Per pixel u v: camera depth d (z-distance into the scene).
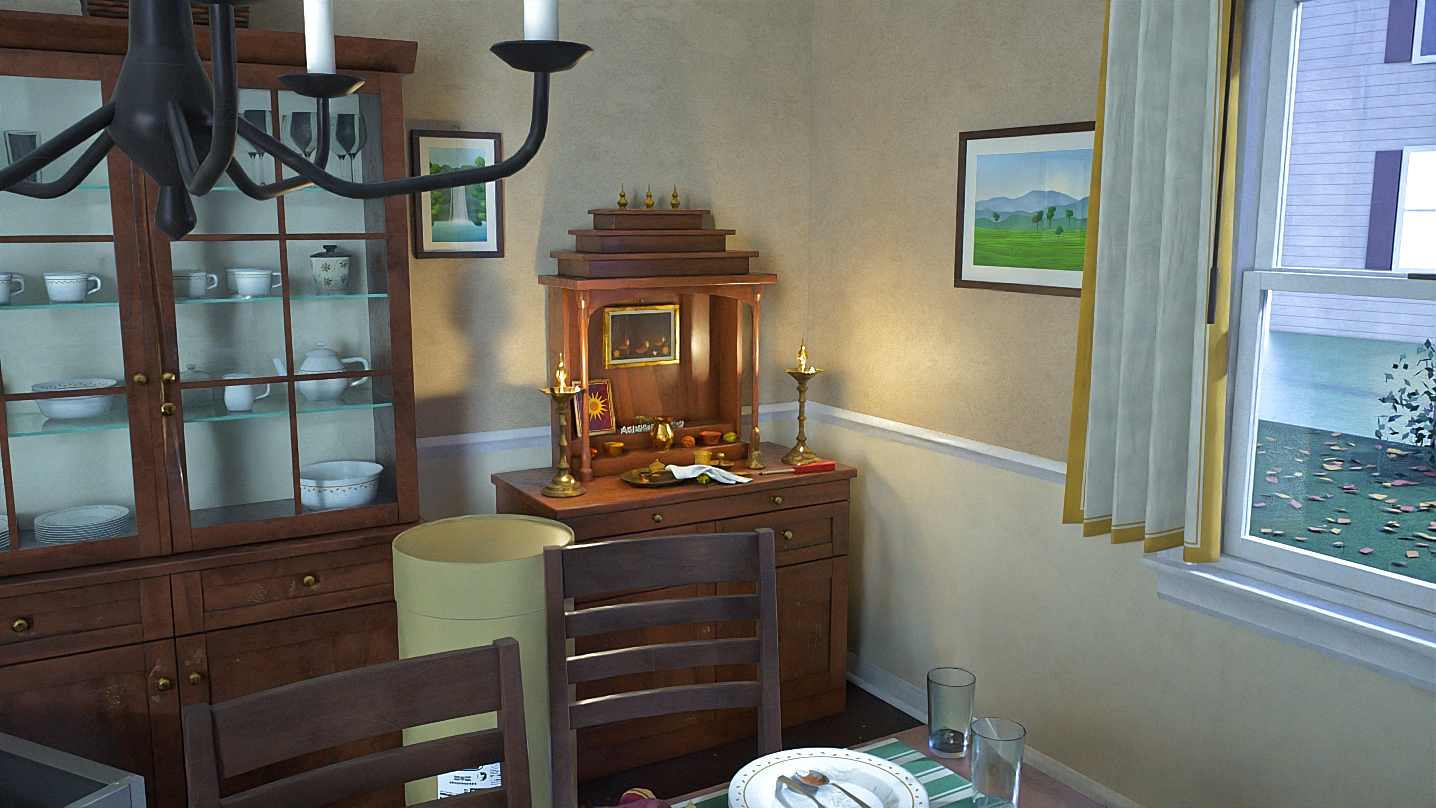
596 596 3.163
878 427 3.703
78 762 2.160
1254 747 2.653
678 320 3.682
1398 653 2.336
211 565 2.700
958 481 3.434
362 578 2.912
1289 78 2.549
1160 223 2.635
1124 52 2.629
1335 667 2.469
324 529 2.878
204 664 2.738
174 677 2.708
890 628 3.771
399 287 2.888
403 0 3.179
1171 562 2.769
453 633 2.501
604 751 3.258
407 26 3.194
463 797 1.631
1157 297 2.665
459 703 1.618
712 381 3.803
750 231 3.857
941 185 3.393
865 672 3.885
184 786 2.754
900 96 3.516
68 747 2.620
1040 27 3.022
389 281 2.873
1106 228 2.681
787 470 3.457
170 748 2.725
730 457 3.660
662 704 2.203
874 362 3.729
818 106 3.874
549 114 3.440
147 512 2.664
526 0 0.777
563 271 3.448
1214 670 2.728
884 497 3.742
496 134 3.346
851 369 3.836
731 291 3.532
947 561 3.505
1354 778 2.453
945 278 3.410
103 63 2.494
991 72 3.184
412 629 2.550
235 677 2.787
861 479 3.839
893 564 3.730
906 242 3.547
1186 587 2.759
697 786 3.217
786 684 3.547
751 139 3.809
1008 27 3.117
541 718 2.593
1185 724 2.811
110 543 2.634
